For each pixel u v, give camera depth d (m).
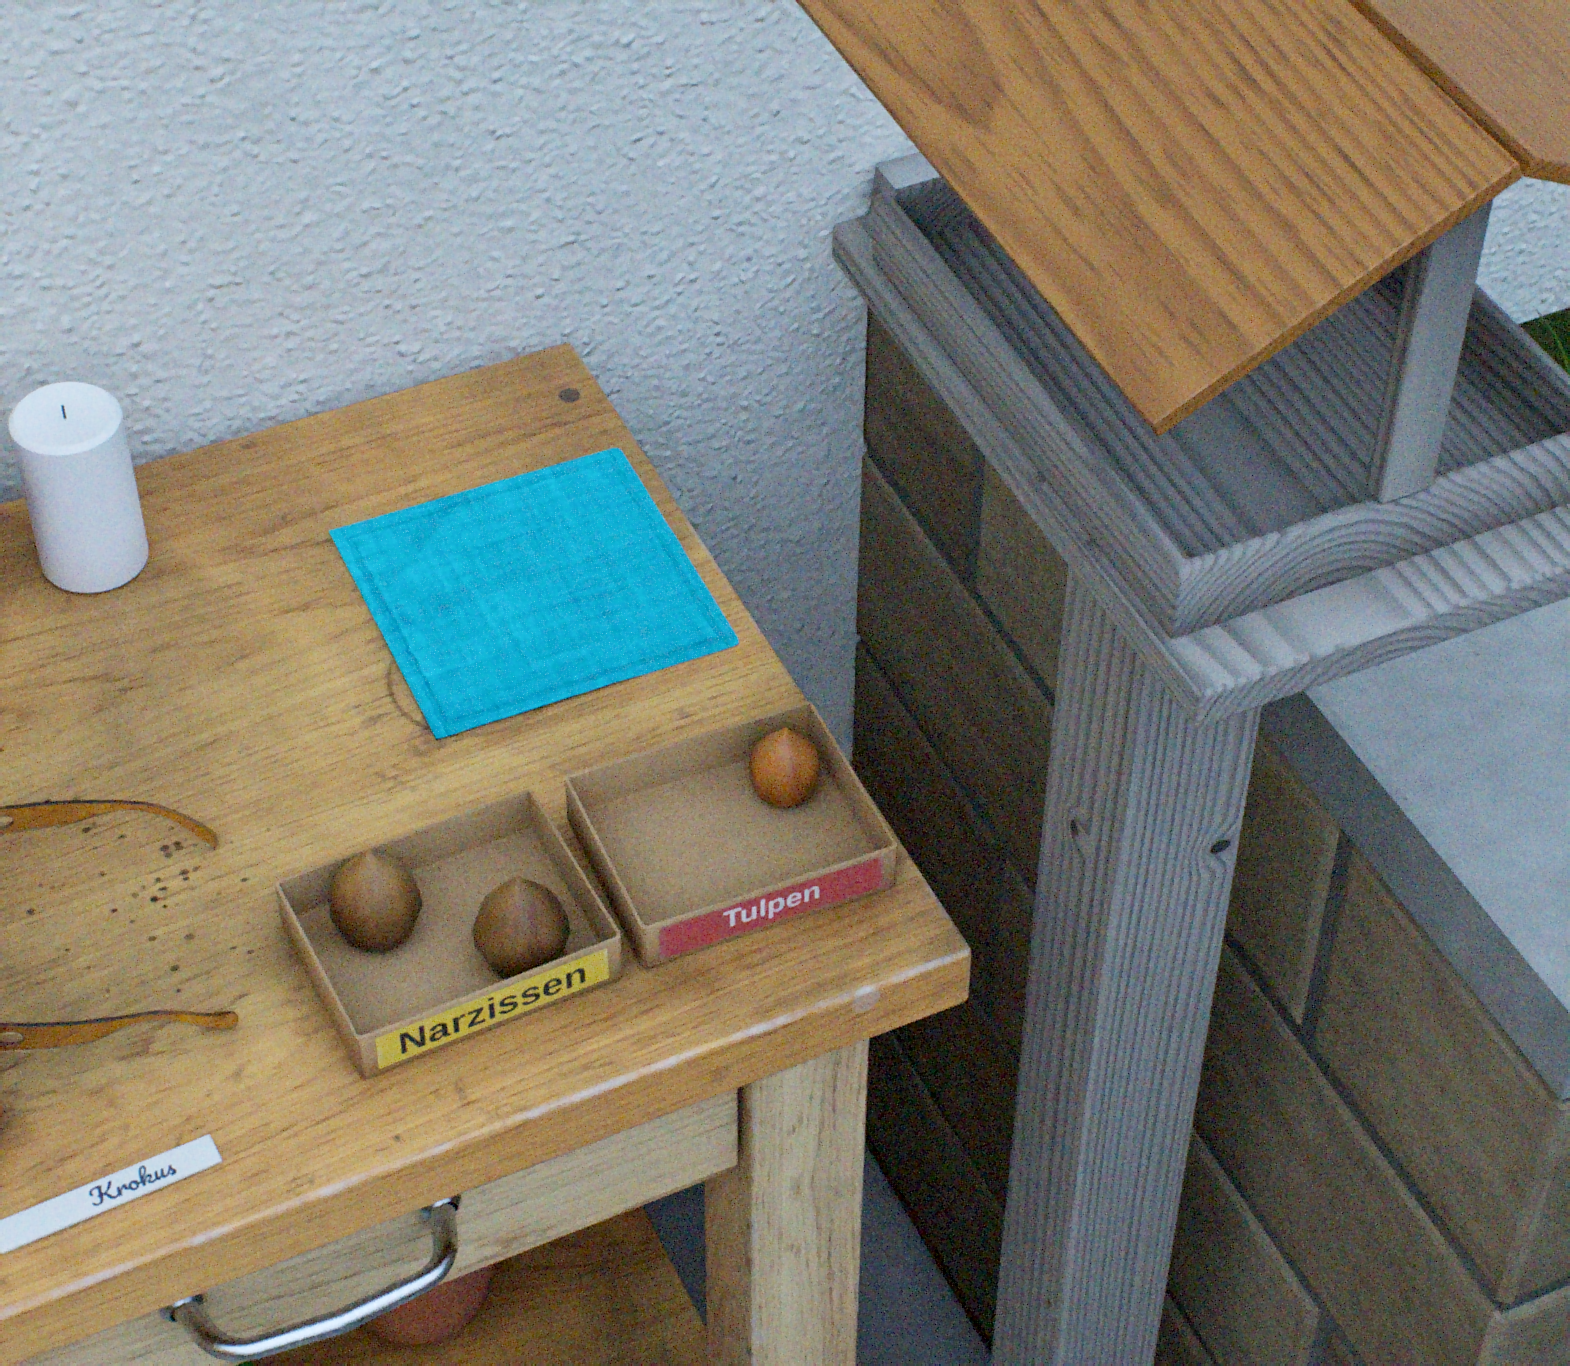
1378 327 1.301
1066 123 1.142
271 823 1.517
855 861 1.464
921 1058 2.238
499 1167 1.411
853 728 2.158
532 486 1.689
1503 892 1.427
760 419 1.920
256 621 1.615
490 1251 1.534
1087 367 1.282
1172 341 1.070
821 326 1.890
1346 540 1.191
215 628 1.612
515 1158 1.411
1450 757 1.486
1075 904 1.506
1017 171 1.140
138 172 1.603
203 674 1.588
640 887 1.486
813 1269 1.660
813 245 1.843
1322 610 1.196
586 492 1.686
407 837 1.473
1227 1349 1.867
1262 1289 1.790
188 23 1.559
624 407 1.862
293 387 1.740
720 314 1.846
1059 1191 1.652
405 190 1.684
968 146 1.156
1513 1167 1.468
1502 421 1.259
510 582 1.634
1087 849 1.470
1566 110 1.110
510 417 1.731
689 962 1.458
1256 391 1.272
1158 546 1.172
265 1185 1.368
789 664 2.086
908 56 1.193
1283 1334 1.782
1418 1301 1.608
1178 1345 1.940
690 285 1.821
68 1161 1.377
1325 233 1.068
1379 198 1.066
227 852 1.504
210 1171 1.373
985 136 1.155
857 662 2.106
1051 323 1.302
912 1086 2.278
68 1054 1.418
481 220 1.721
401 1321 2.007
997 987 2.045
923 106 1.176
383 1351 2.039
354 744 1.555
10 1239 1.345
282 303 1.698
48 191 1.587
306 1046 1.422
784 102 1.761
